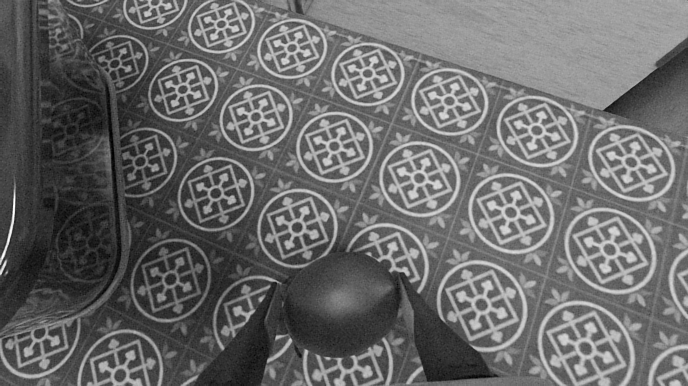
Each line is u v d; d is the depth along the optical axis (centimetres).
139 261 25.6
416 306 16.5
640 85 55.2
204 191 26.7
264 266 25.0
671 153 25.5
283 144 27.3
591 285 23.5
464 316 23.4
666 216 24.4
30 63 16.9
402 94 27.9
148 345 24.0
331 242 25.2
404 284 18.9
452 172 26.0
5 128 15.6
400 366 22.9
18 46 16.8
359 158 26.7
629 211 24.6
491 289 23.8
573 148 26.0
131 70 29.8
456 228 25.0
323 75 28.7
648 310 22.9
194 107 28.6
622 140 26.0
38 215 15.1
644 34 38.8
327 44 29.5
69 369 23.9
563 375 22.2
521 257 24.2
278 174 26.7
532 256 24.2
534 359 22.6
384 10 51.7
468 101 27.4
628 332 22.7
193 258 25.4
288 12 30.5
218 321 24.2
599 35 41.1
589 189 25.2
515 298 23.6
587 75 46.9
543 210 25.0
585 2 38.4
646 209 24.6
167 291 24.9
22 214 14.6
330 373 23.0
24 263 14.5
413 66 28.5
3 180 14.9
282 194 26.3
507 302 23.5
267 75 29.0
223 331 24.0
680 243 23.9
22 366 24.1
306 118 27.8
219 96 28.7
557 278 23.7
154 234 26.0
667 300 23.0
